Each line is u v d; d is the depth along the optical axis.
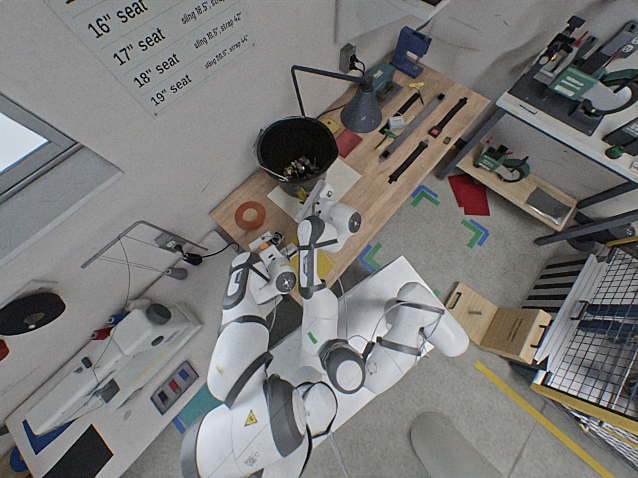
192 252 1.208
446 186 2.153
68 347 1.009
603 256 1.570
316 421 0.606
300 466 0.450
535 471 1.480
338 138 1.255
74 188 0.648
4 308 0.656
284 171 1.145
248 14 0.682
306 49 0.939
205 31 0.623
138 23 0.515
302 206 0.904
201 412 1.237
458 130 1.262
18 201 0.638
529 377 1.588
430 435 1.370
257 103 0.927
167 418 0.975
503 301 1.816
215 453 0.353
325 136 0.976
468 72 1.761
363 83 0.690
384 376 0.626
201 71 0.682
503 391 1.623
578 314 1.433
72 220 0.682
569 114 1.269
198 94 0.723
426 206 2.090
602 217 1.854
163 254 1.087
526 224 2.019
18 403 0.998
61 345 0.970
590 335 1.491
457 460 1.130
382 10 0.808
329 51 1.050
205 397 1.259
